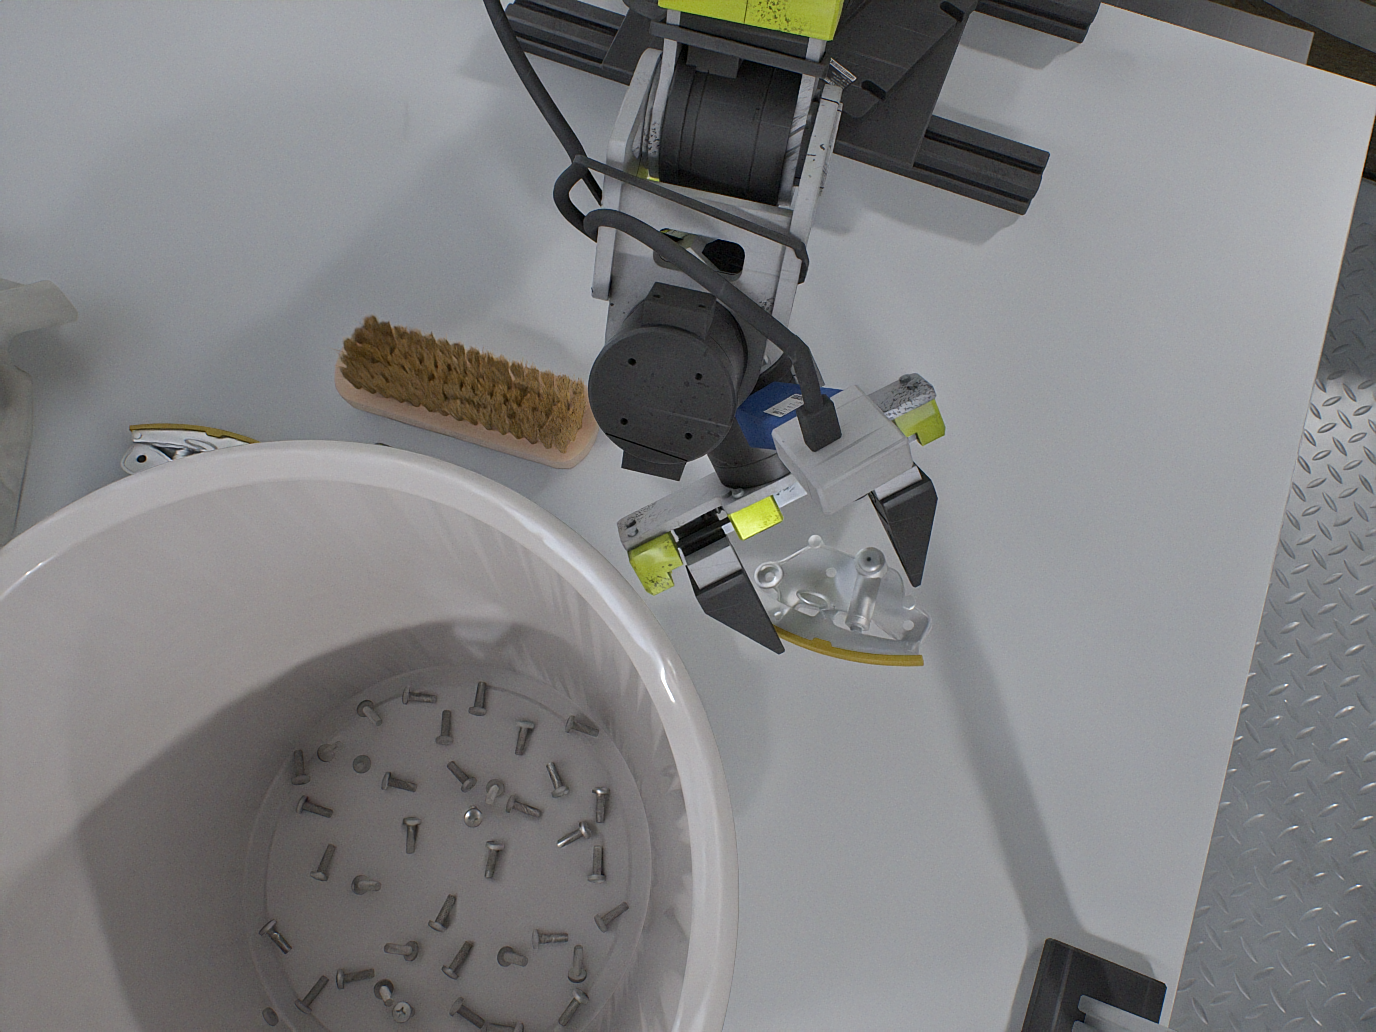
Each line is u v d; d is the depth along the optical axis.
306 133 0.694
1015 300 0.661
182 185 0.682
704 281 0.344
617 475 0.624
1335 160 0.693
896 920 0.552
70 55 0.711
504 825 0.561
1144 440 0.633
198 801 0.503
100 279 0.661
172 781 0.478
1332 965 1.219
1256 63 0.716
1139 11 0.732
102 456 0.626
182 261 0.665
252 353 0.646
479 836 0.559
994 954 0.547
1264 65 0.715
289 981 0.538
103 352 0.646
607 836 0.560
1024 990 0.542
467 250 0.669
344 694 0.572
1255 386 0.644
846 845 0.563
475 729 0.576
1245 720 1.302
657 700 0.327
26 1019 0.377
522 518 0.341
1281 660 1.325
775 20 0.388
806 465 0.362
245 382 0.640
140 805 0.459
